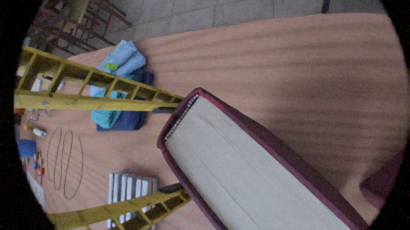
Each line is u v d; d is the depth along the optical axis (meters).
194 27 1.385
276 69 0.289
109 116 0.353
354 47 0.243
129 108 0.081
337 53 0.252
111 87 0.067
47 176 0.558
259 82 0.297
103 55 0.520
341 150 0.227
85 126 0.489
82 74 0.064
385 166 0.192
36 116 0.702
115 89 0.080
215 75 0.336
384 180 0.163
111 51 0.505
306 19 0.283
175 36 0.402
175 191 0.080
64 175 0.500
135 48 0.425
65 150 0.520
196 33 0.377
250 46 0.317
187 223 0.299
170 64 0.390
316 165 0.237
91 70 0.062
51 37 1.708
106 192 0.401
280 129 0.268
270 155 0.065
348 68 0.242
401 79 0.205
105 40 1.684
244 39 0.325
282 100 0.275
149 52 0.428
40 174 0.565
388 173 0.169
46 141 0.602
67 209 0.467
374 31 0.232
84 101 0.060
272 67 0.292
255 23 0.322
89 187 0.433
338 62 0.250
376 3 0.846
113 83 0.068
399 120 0.199
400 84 0.205
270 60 0.296
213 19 1.322
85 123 0.492
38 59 0.052
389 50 0.218
